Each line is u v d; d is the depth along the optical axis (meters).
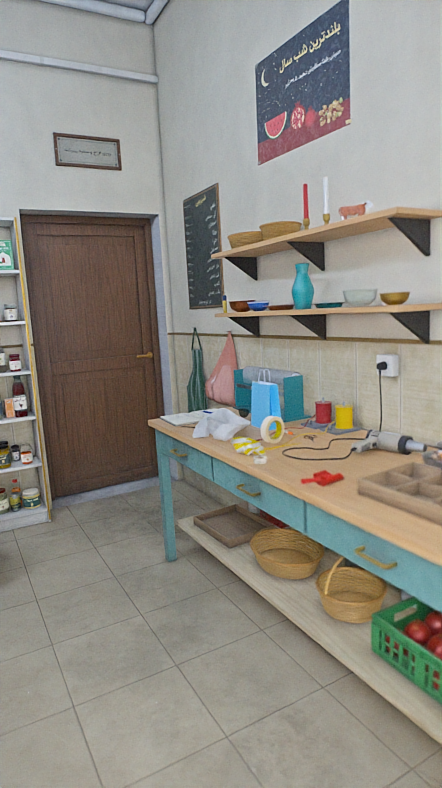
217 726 1.628
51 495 3.778
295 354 2.578
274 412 2.312
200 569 2.657
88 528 3.252
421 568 1.172
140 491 3.890
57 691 1.820
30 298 3.545
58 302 3.677
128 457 4.085
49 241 3.601
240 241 2.543
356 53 1.965
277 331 2.691
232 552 2.367
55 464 3.796
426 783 1.379
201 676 1.864
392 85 1.838
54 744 1.584
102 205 3.540
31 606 2.385
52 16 3.230
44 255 3.596
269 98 2.488
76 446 3.867
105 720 1.675
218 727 1.624
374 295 1.910
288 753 1.510
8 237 3.269
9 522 3.281
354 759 1.474
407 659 1.479
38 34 3.203
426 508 1.256
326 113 2.156
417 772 1.416
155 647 2.044
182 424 2.497
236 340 3.081
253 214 2.747
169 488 2.699
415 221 1.738
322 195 2.249
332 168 2.171
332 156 2.161
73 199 3.439
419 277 1.851
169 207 3.686
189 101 3.217
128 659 1.979
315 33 2.146
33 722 1.678
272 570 2.124
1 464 3.219
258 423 2.360
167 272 3.837
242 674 1.863
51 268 3.625
